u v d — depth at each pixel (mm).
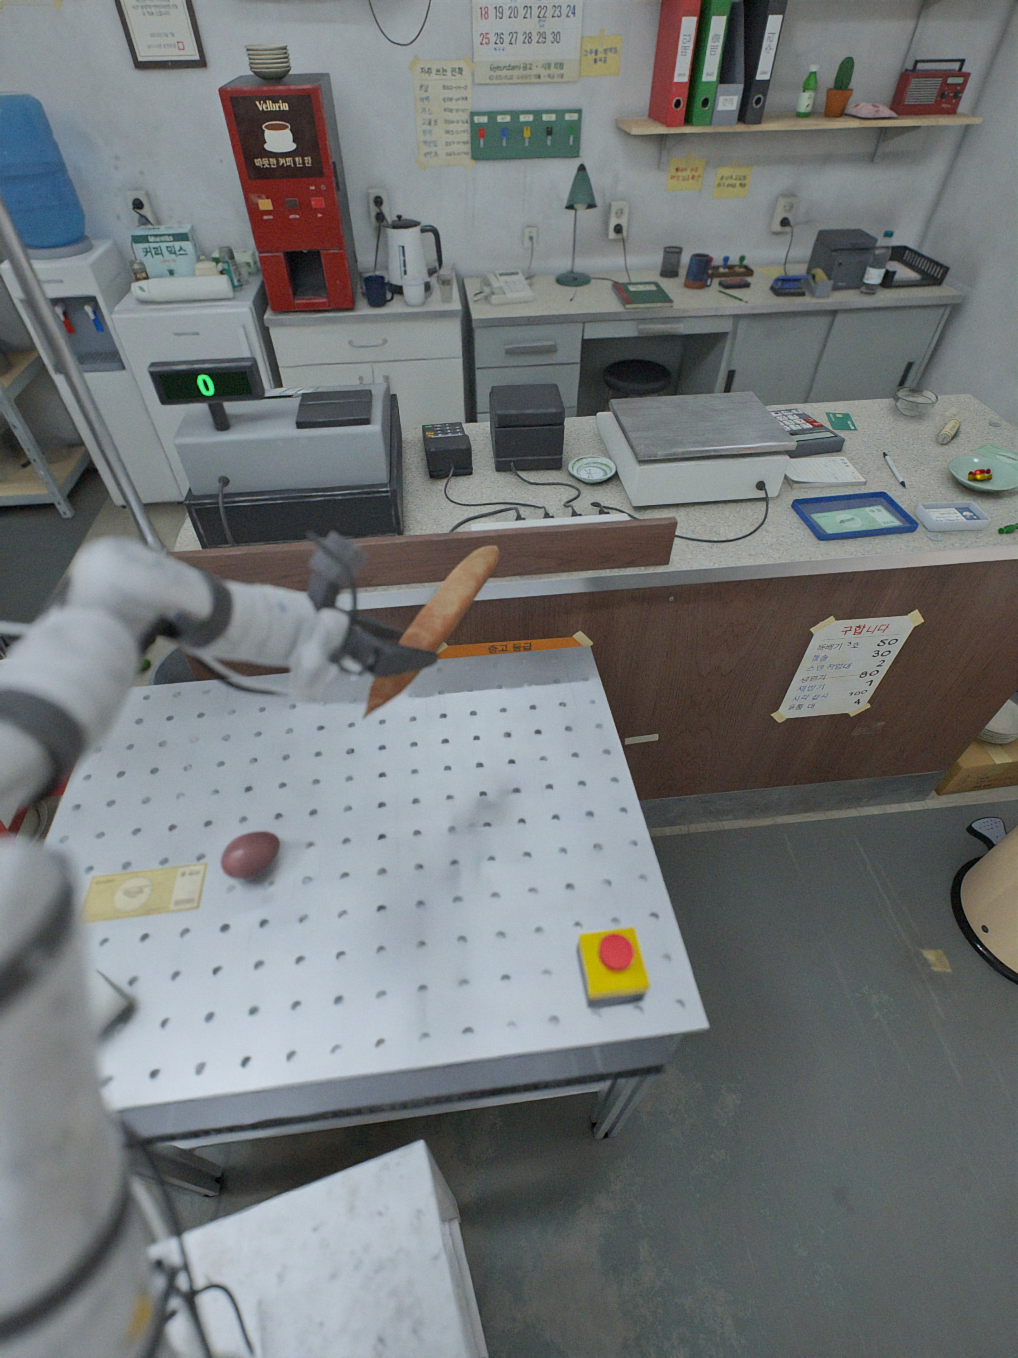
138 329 2312
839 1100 1375
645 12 2271
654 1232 1233
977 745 1834
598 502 1194
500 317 2466
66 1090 277
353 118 2391
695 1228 1237
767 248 2842
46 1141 269
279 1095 715
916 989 1525
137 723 1086
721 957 1580
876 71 2451
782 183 2676
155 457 2814
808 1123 1348
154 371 983
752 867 1740
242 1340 654
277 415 1098
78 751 380
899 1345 1128
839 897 1680
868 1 2311
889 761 1690
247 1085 719
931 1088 1388
